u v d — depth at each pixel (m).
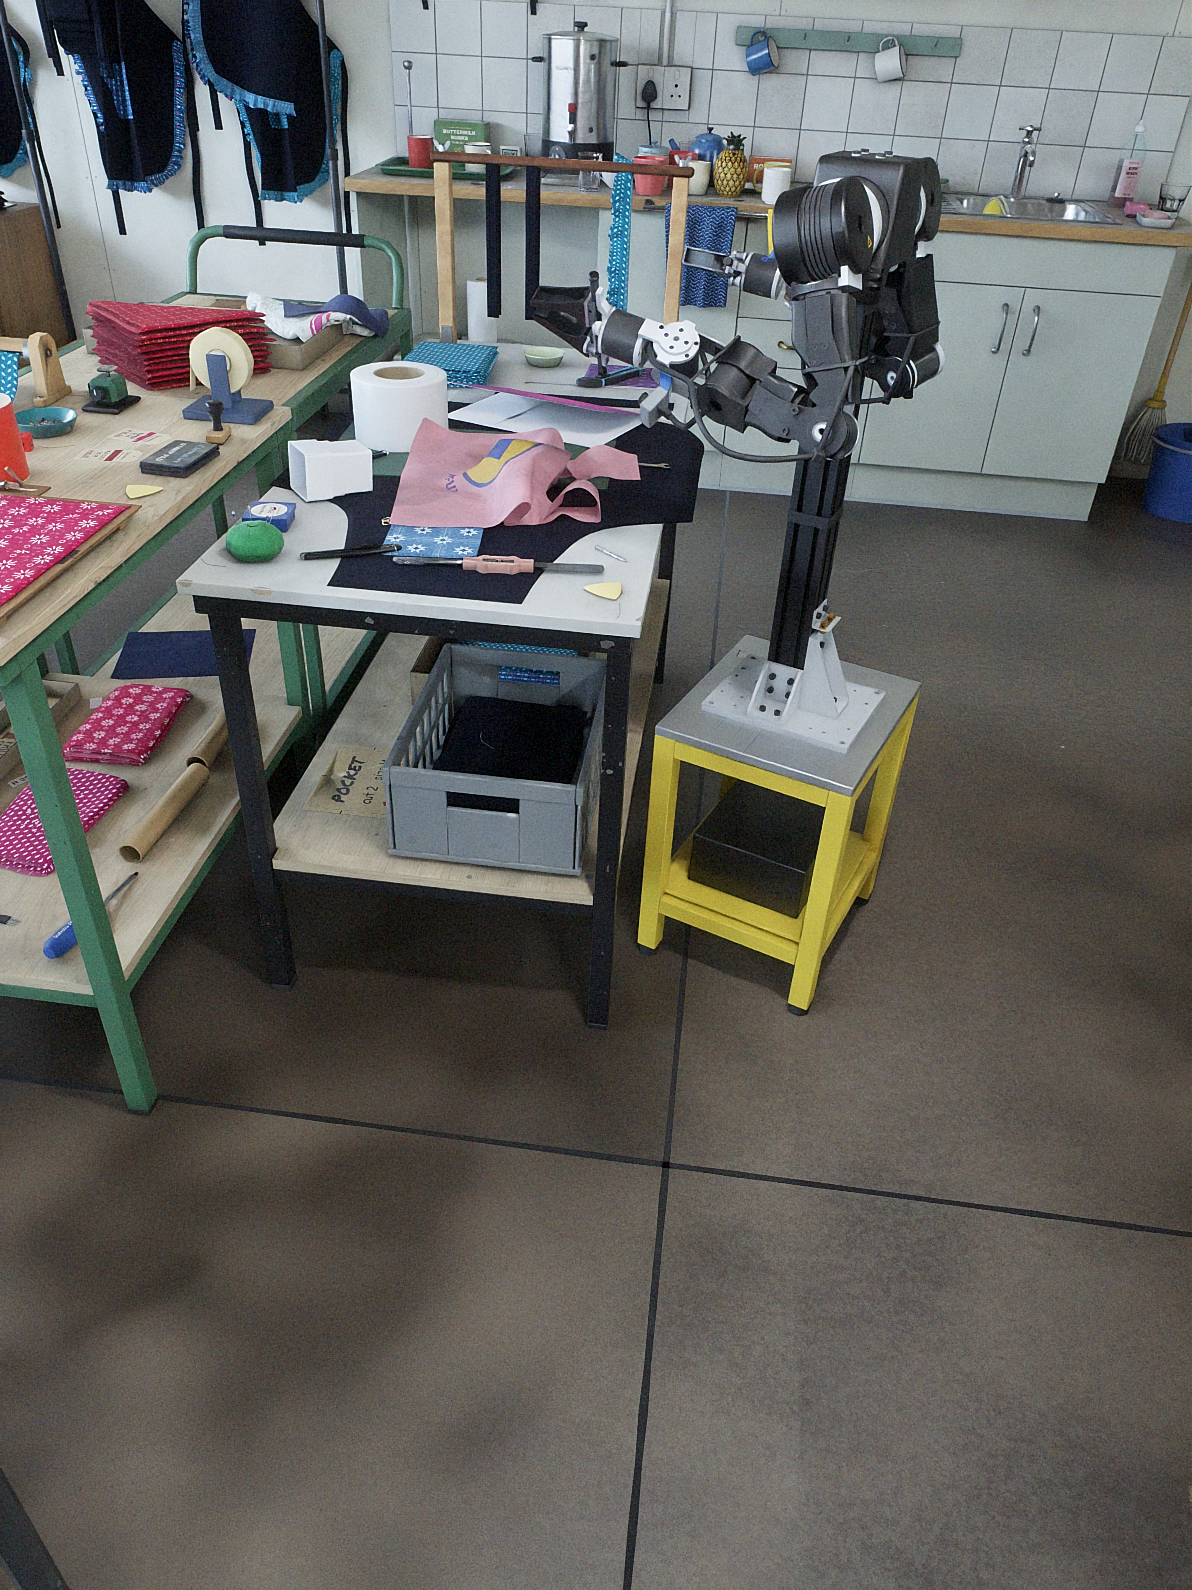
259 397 1.993
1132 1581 1.227
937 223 1.526
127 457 1.657
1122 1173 1.662
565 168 2.184
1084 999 1.954
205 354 1.778
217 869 2.141
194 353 1.780
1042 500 3.810
